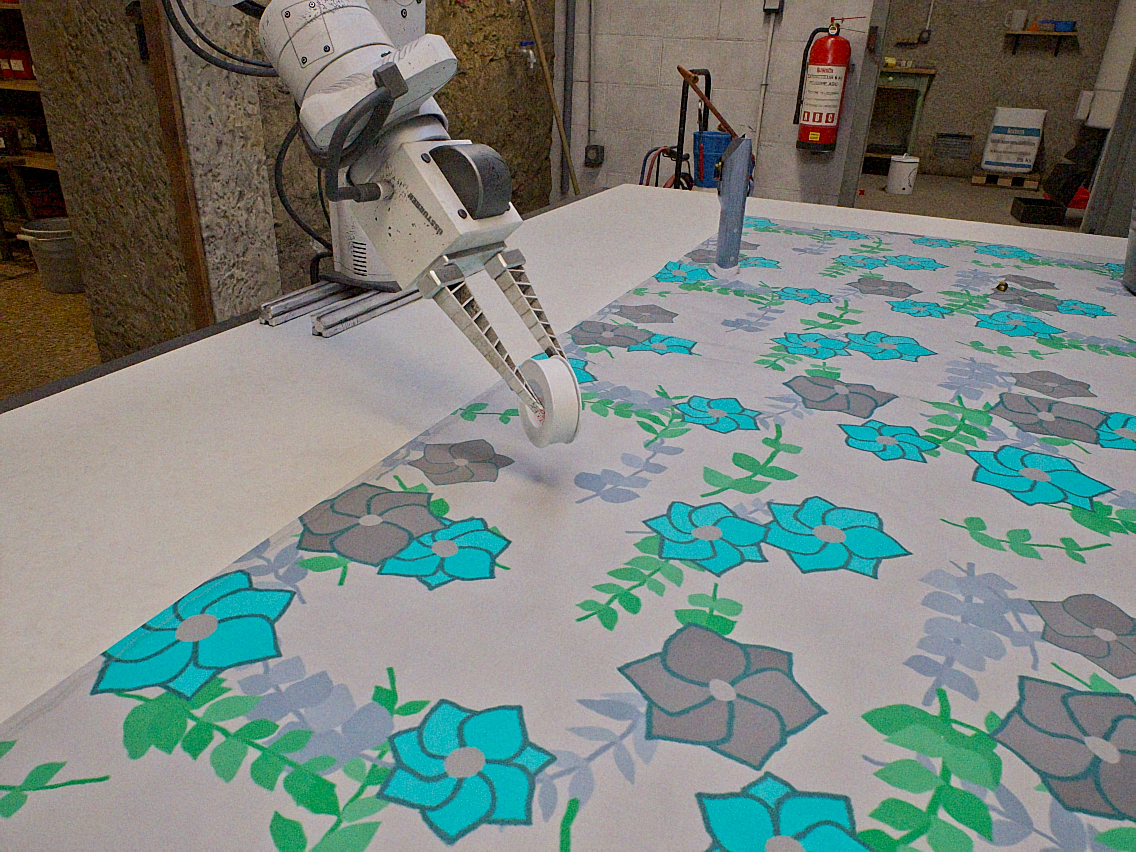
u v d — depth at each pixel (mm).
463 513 506
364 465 559
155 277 2306
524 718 356
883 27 3258
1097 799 328
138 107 2089
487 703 363
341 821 307
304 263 2602
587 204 1454
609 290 965
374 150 474
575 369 731
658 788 325
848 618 426
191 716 351
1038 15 6415
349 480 540
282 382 683
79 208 2327
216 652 387
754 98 3563
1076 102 6524
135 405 633
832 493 545
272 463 557
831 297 968
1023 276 1090
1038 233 1360
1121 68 5917
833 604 437
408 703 362
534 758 337
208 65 2071
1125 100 3029
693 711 363
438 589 436
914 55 6858
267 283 2417
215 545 467
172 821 304
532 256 1100
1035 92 6614
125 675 371
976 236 1320
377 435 601
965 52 6707
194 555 458
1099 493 558
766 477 562
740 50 3514
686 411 657
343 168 486
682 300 936
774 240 1238
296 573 445
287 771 327
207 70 2072
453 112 3190
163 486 524
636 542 484
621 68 3751
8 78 3557
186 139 2067
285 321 822
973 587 455
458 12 3094
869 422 650
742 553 477
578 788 324
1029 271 1118
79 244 2387
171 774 323
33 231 3096
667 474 561
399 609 420
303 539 474
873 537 498
